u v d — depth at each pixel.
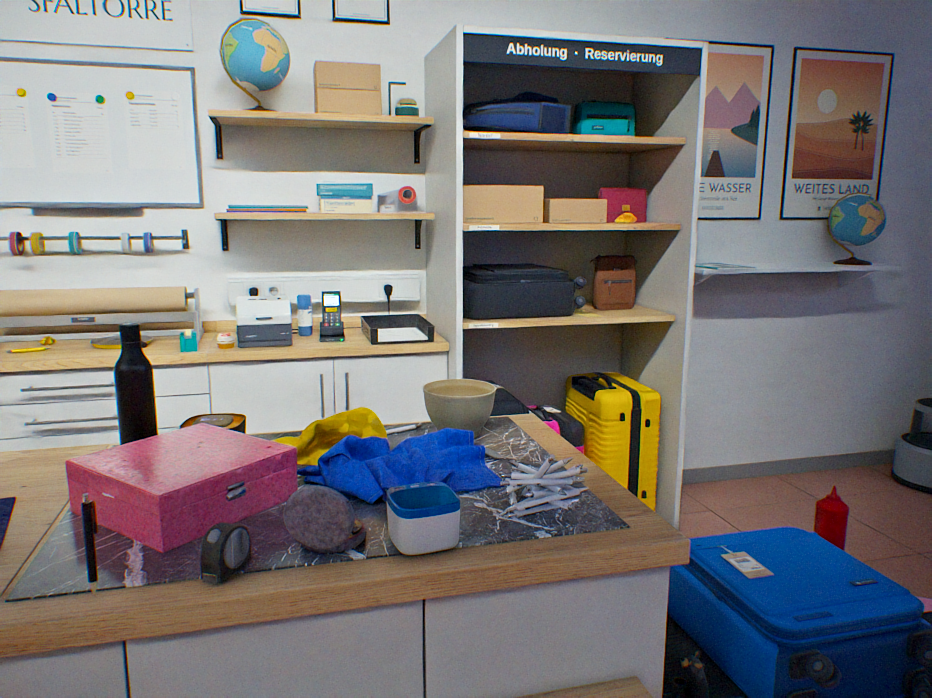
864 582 1.515
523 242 3.316
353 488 1.231
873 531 3.245
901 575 2.857
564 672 1.134
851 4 3.545
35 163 2.765
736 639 1.474
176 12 2.796
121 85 2.792
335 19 2.947
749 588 1.495
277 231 3.048
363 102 2.819
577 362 3.496
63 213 2.832
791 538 1.725
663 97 3.064
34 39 2.694
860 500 3.590
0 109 2.705
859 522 3.337
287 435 1.596
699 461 3.800
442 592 1.014
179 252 2.965
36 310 2.731
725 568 1.578
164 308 2.849
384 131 3.086
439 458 1.380
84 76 2.755
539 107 2.829
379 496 1.216
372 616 1.033
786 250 3.703
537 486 1.308
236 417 1.592
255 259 3.046
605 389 3.107
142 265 2.938
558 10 3.183
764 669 1.391
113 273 2.916
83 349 2.671
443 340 2.881
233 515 1.149
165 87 2.832
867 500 3.590
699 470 3.796
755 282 3.691
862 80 3.632
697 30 3.366
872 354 3.962
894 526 3.298
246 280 2.983
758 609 1.436
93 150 2.807
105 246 2.891
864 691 1.419
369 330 2.791
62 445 2.563
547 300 2.930
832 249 3.773
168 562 1.024
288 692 1.021
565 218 2.982
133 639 0.951
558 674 1.132
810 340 3.841
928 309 4.005
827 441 3.991
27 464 1.421
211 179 2.946
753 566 1.578
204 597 0.938
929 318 4.018
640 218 3.176
